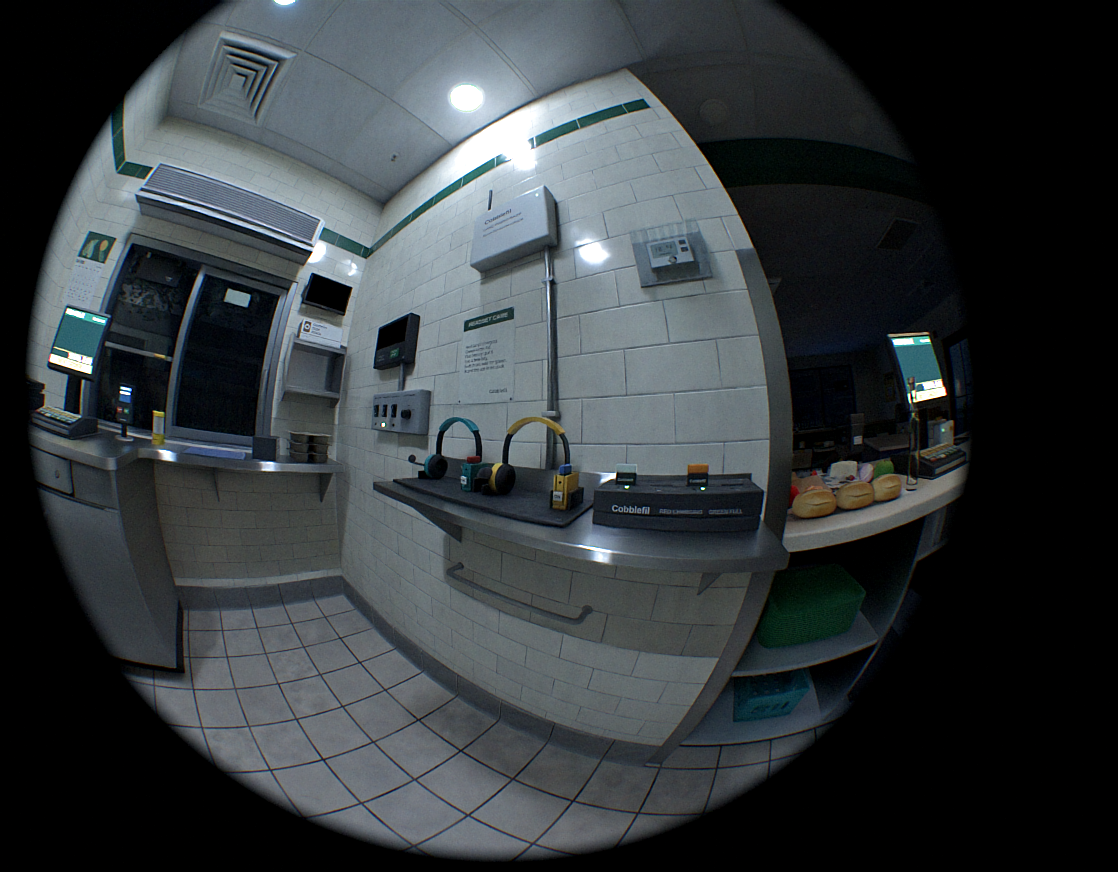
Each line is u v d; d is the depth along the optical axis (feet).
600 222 1.994
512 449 2.194
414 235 3.939
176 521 1.727
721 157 2.633
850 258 3.007
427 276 3.401
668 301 1.605
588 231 2.056
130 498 0.760
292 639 2.104
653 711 0.857
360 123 3.035
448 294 3.038
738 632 0.814
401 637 2.693
